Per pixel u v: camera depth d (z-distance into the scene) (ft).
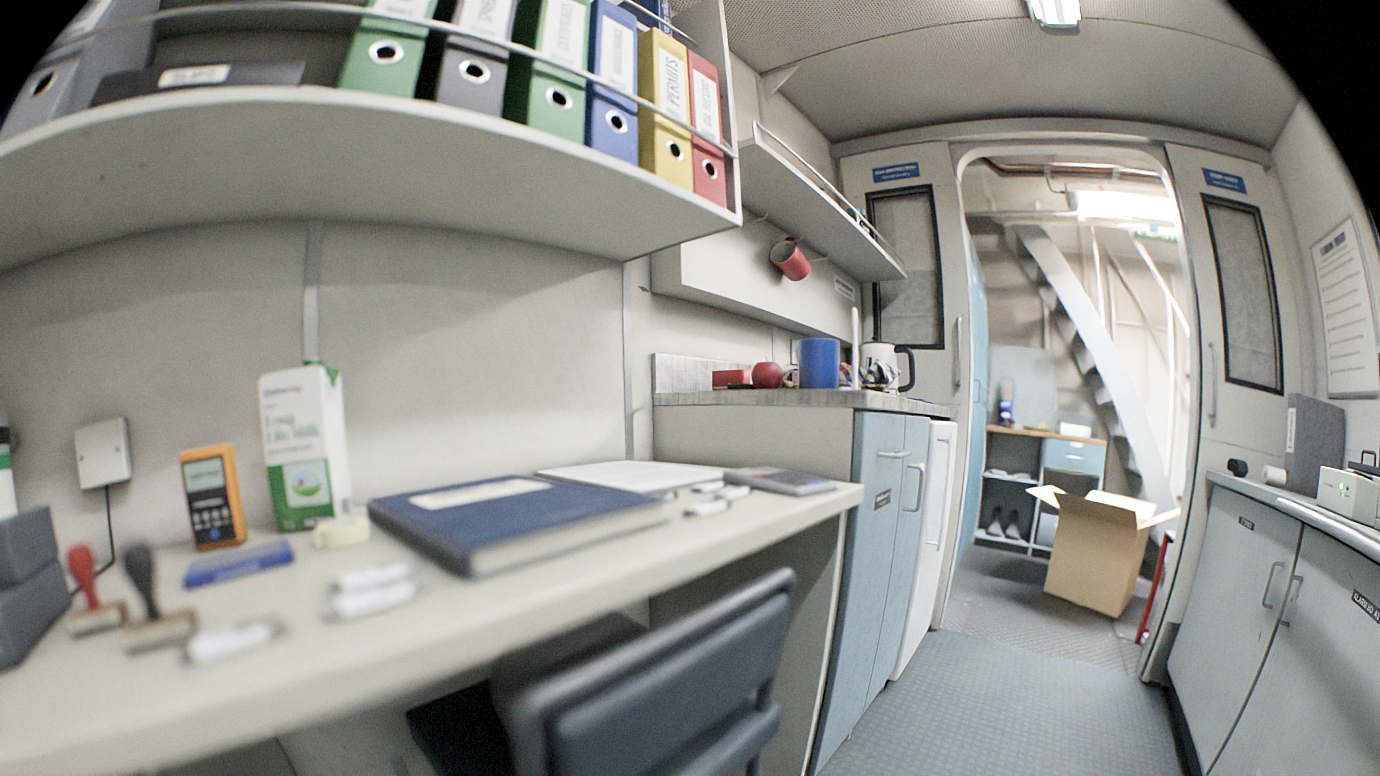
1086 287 6.606
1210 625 2.089
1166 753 2.156
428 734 1.592
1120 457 7.004
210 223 1.037
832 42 2.617
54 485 0.737
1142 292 5.645
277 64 0.536
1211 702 1.717
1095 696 3.310
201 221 0.986
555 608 0.918
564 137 1.296
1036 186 4.740
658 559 1.127
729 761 1.547
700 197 1.856
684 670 1.142
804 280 3.922
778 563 2.563
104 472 0.904
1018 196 5.307
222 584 0.875
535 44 1.071
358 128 0.887
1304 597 0.773
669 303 3.129
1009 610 5.617
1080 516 5.368
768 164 2.369
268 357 1.450
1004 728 3.270
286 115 0.674
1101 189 3.493
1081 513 5.300
